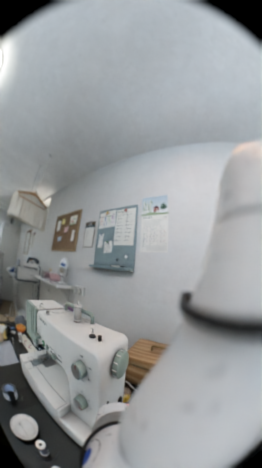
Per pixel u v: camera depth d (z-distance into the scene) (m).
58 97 0.634
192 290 0.799
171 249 0.928
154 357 0.461
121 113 0.844
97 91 0.653
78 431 0.139
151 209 1.064
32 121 0.763
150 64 0.447
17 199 0.974
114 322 1.017
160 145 1.113
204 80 0.437
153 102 0.723
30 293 1.878
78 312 0.338
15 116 0.622
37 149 1.115
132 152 1.249
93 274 1.221
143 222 1.075
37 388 0.211
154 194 1.085
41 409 0.177
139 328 0.912
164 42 0.279
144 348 0.539
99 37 0.262
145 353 0.494
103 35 0.253
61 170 1.524
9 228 2.459
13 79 0.284
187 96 0.604
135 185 1.201
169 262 0.916
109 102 0.750
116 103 0.759
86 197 1.522
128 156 1.308
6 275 2.339
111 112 0.836
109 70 0.503
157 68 0.466
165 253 0.943
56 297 1.447
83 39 0.253
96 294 1.159
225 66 0.257
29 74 0.337
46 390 0.211
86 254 1.318
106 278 1.142
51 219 1.887
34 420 0.119
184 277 0.844
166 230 0.969
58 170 1.518
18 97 0.466
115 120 0.910
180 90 0.578
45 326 0.290
